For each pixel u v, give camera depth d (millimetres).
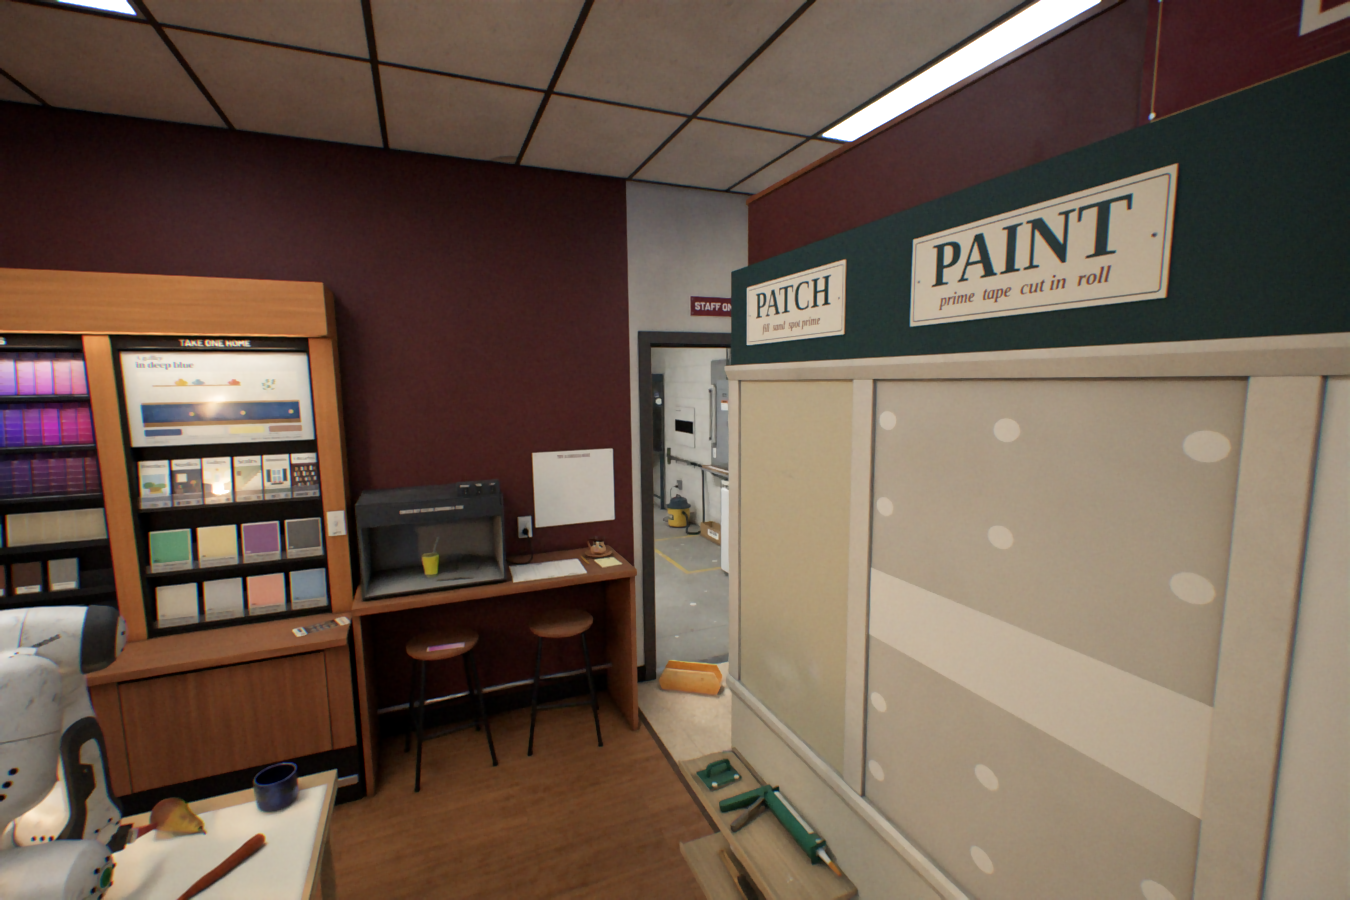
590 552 3377
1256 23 774
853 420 1395
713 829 2511
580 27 1912
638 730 3231
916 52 2085
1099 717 925
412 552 3091
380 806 2674
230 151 2667
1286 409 696
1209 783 788
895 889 1376
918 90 2370
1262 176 711
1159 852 859
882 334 1307
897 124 1363
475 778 2855
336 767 2668
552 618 3185
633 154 2997
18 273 2190
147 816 1416
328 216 2838
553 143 2846
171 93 2316
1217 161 750
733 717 2087
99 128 2491
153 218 2590
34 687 817
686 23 1899
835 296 1437
